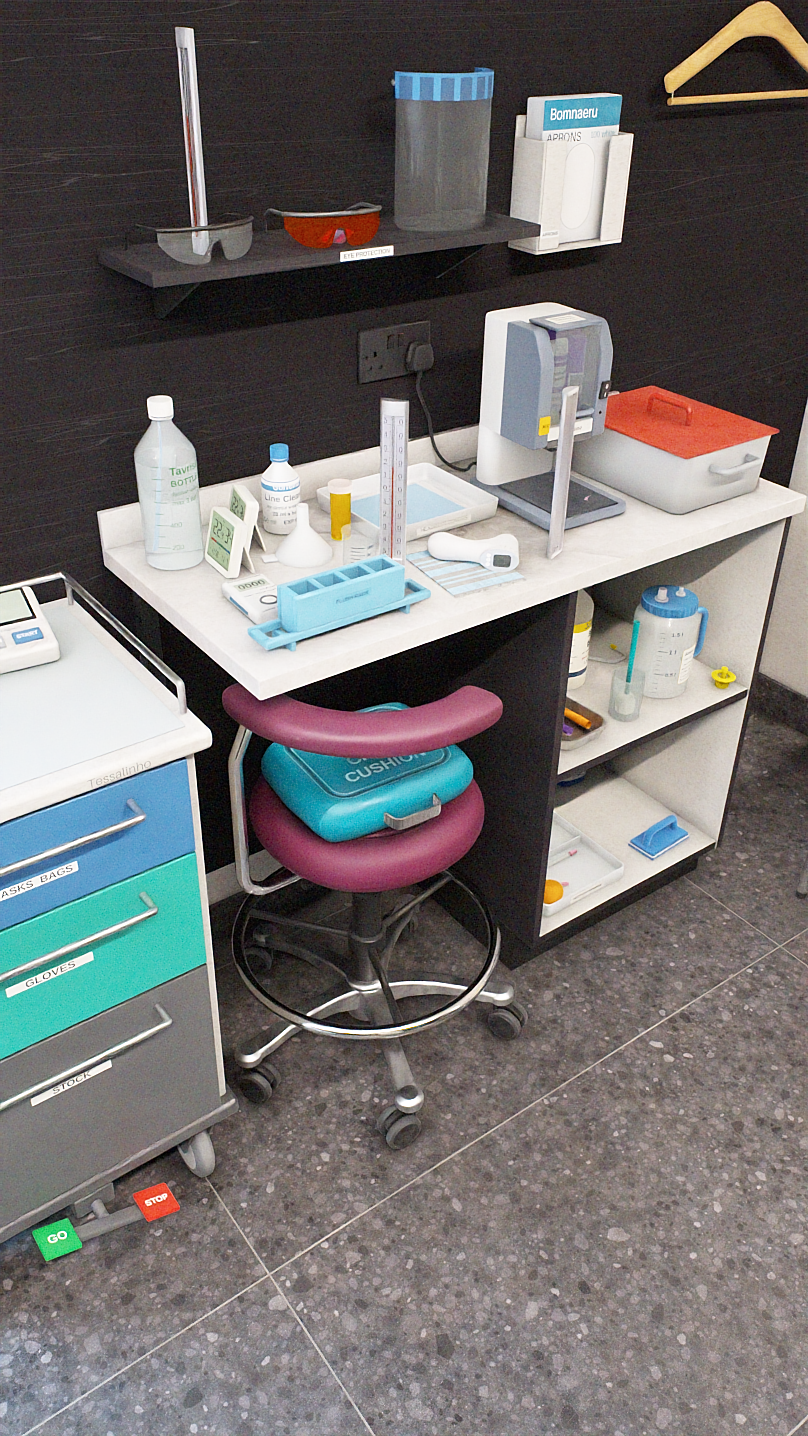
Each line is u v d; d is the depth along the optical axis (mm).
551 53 1880
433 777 1773
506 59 1835
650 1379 1640
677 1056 2121
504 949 2284
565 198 1959
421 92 1645
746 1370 1655
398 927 2213
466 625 1656
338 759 1793
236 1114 1994
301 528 1752
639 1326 1702
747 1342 1687
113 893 1444
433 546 1753
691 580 2286
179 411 1767
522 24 1825
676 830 2456
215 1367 1640
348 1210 1846
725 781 2381
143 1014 1573
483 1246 1800
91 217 1563
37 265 1549
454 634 2086
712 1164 1932
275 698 1599
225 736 2113
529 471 2017
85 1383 1620
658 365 2362
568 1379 1637
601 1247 1804
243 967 1947
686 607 2122
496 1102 2026
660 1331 1697
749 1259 1794
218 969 2277
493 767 2116
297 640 1531
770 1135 1983
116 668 1528
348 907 2433
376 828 1741
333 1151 1936
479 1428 1581
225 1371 1636
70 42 1456
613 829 2481
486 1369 1646
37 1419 1581
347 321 1874
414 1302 1724
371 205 1672
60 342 1612
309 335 1843
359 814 1712
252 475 1896
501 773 2101
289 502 1818
